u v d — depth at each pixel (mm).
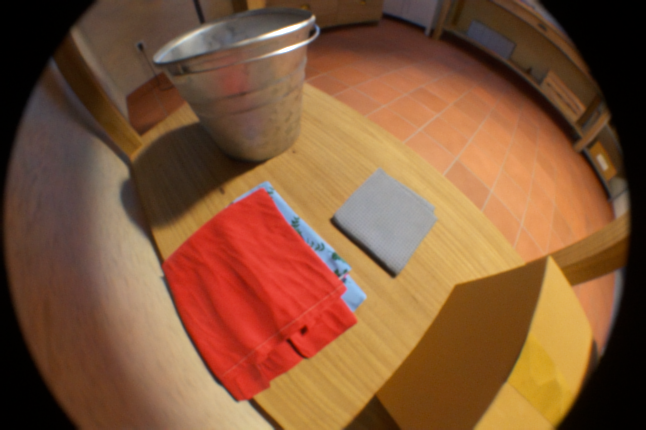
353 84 876
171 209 377
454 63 1138
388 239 338
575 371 68
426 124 766
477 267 325
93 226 212
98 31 388
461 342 186
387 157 424
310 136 448
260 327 268
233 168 415
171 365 199
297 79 293
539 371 86
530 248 535
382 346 280
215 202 382
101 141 355
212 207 377
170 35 801
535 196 631
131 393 110
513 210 599
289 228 334
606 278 410
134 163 440
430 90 895
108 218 266
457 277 319
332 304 291
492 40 984
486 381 110
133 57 728
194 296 294
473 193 625
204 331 267
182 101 874
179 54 259
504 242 343
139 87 915
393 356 272
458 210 373
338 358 274
